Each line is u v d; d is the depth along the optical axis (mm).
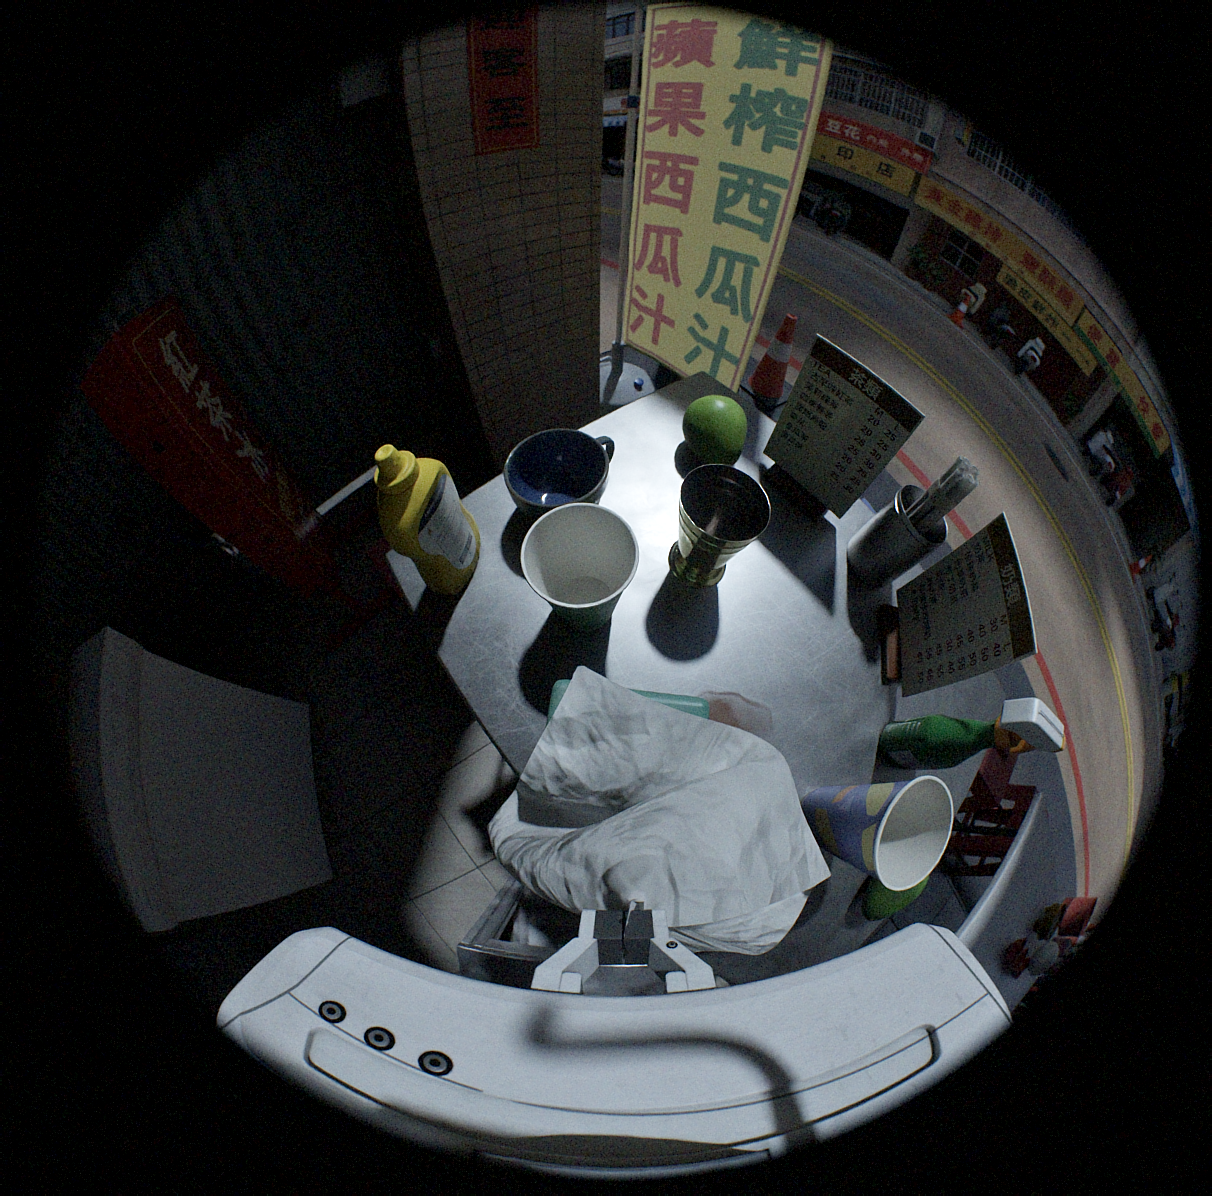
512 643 384
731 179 477
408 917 732
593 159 452
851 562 428
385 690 1033
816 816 274
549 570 358
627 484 468
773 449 465
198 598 838
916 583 363
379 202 503
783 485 464
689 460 488
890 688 368
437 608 396
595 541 352
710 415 419
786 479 468
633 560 301
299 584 763
